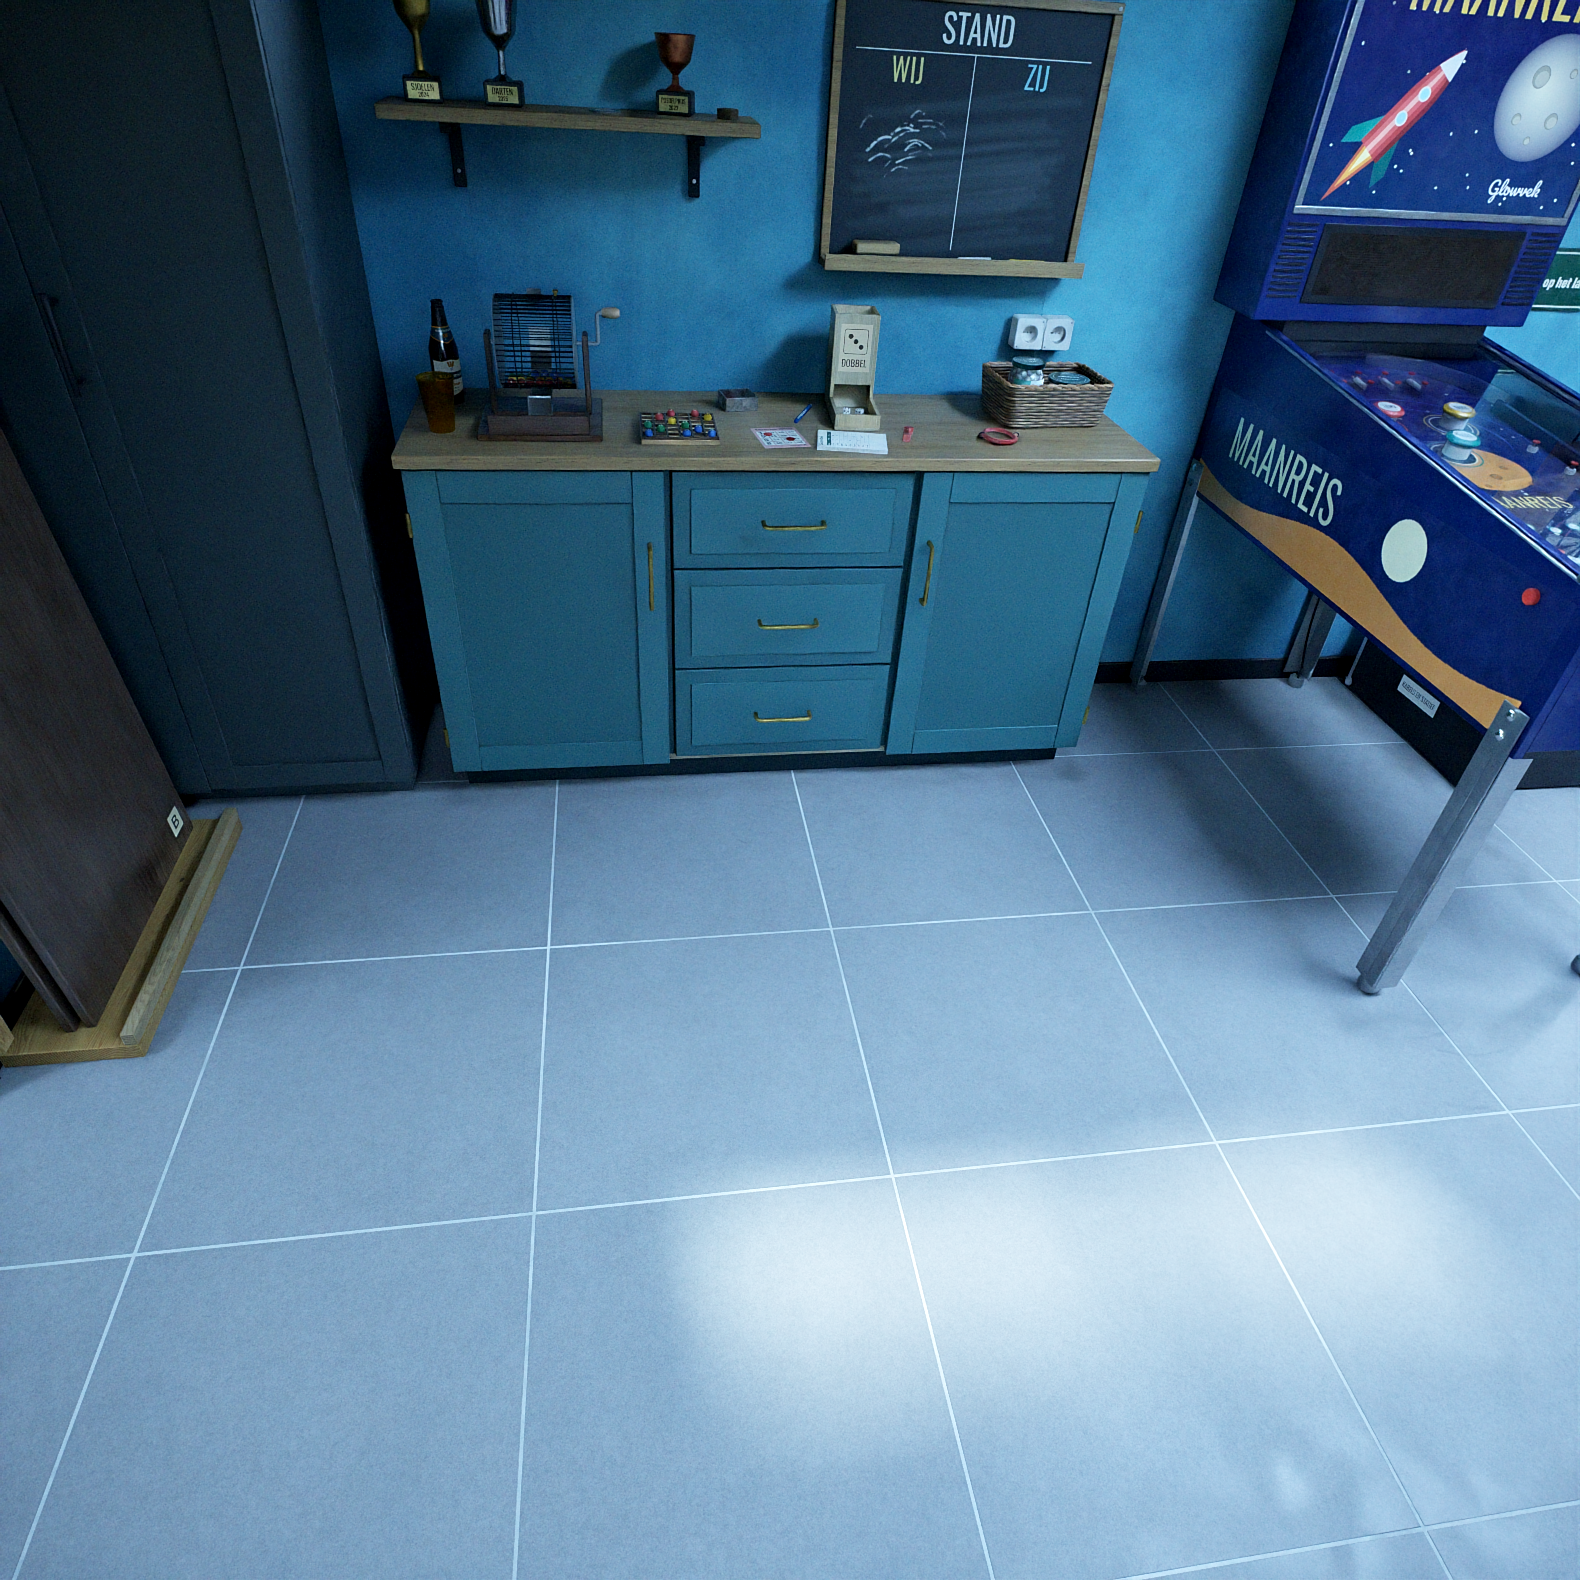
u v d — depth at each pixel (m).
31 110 1.602
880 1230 1.685
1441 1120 1.924
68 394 1.842
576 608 2.258
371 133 2.058
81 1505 1.322
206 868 2.179
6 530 1.759
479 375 2.361
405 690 2.401
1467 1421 1.501
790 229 2.274
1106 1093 1.929
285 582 2.116
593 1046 1.947
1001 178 2.264
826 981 2.112
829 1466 1.407
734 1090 1.887
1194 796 2.703
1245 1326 1.593
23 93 1.589
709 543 2.208
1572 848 2.617
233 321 1.817
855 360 2.305
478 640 2.270
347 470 1.992
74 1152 1.713
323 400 1.910
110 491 1.951
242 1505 1.332
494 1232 1.645
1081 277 2.347
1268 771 2.817
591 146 2.126
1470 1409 1.515
